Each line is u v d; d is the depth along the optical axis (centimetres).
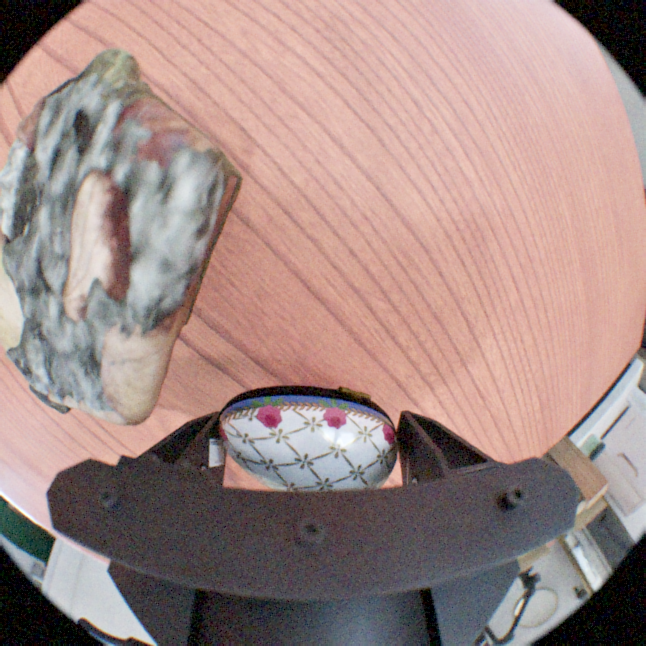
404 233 10.6
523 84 8.0
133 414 5.4
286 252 10.3
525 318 13.3
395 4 6.3
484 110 8.6
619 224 11.7
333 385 13.1
